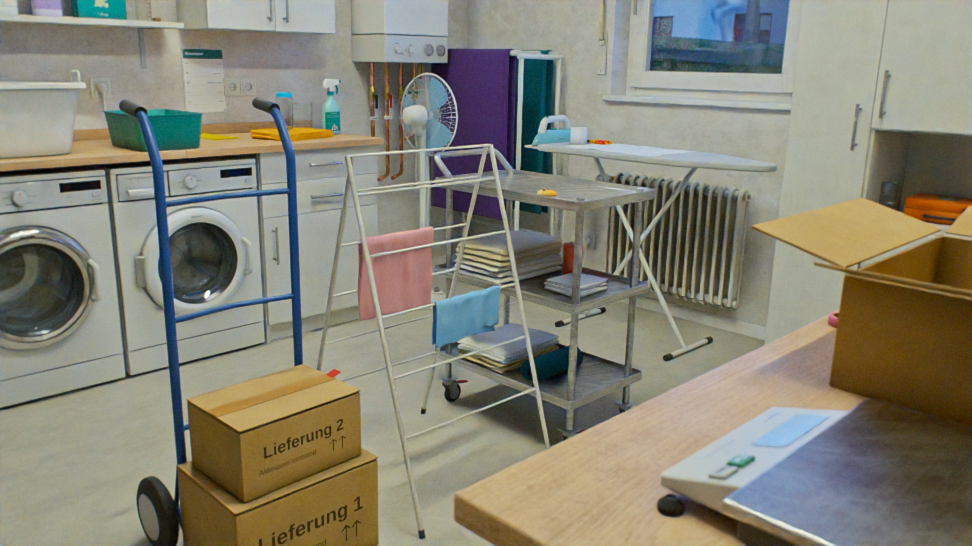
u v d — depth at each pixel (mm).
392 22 4141
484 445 2721
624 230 4212
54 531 2186
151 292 3182
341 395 1995
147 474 2493
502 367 2820
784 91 3677
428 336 3792
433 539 2180
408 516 2288
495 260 2734
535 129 4510
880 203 3004
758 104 3630
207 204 3309
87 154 2985
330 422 1982
